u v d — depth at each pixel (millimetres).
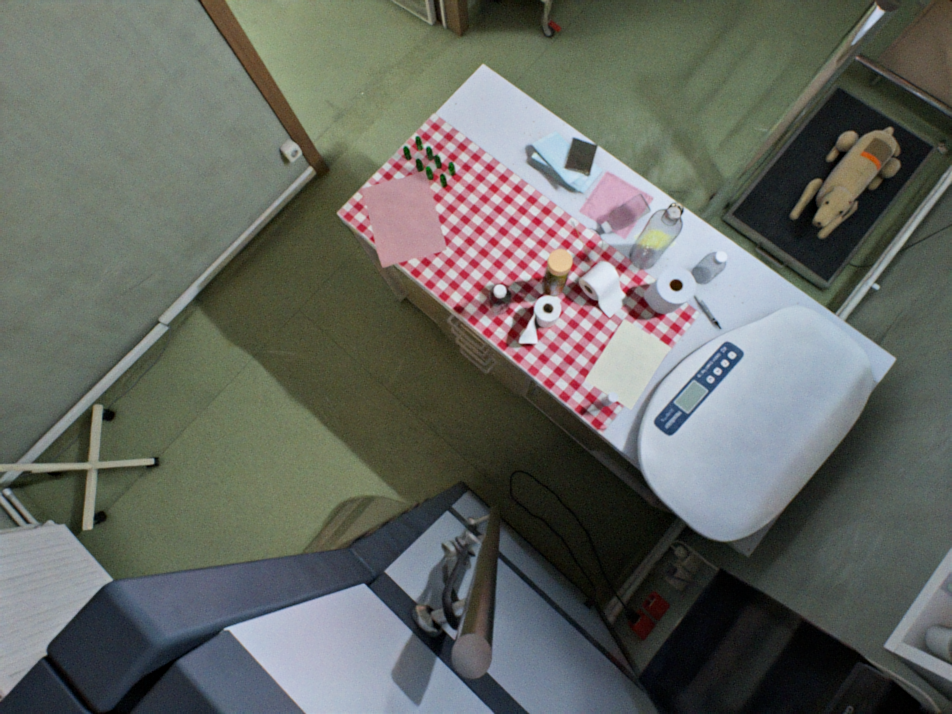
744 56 2485
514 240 1451
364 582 512
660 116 2442
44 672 259
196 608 297
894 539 989
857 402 1246
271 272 2378
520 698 560
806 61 2463
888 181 2253
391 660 422
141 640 259
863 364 1261
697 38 2519
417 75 2556
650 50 2518
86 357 2066
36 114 1368
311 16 2661
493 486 2130
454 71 2550
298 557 444
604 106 2468
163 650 263
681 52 2507
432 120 1543
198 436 2236
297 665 327
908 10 2492
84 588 1876
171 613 279
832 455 1390
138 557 2143
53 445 2242
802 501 1353
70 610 1756
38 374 1936
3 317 1675
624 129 2437
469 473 2146
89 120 1482
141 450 2236
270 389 2263
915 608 669
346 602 449
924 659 611
